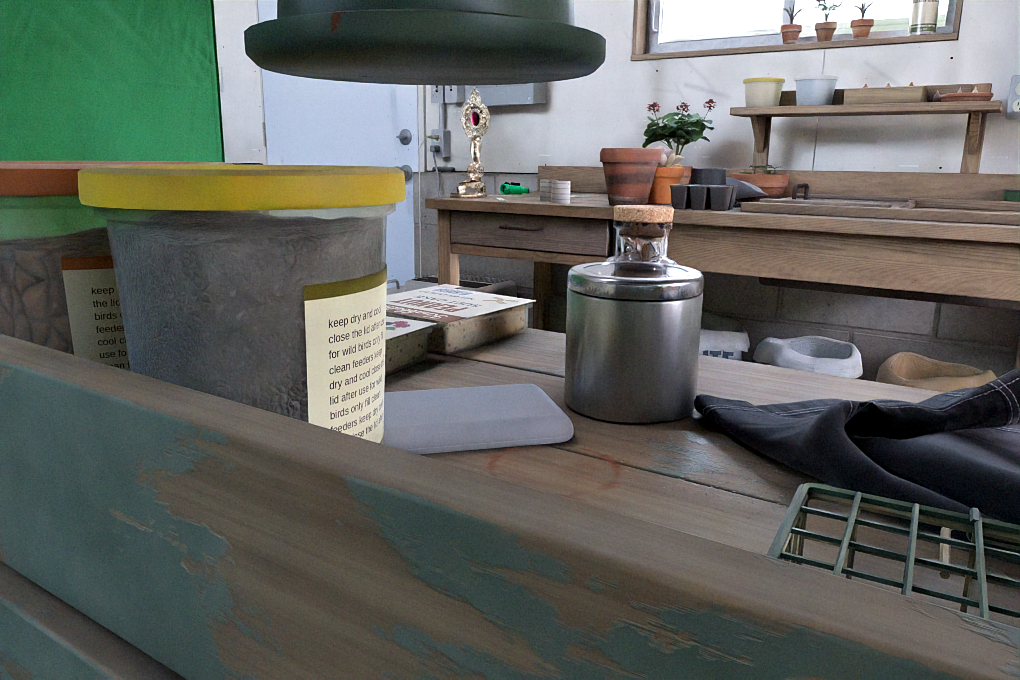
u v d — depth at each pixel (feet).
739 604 0.411
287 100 11.062
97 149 3.374
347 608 0.599
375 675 0.595
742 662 0.415
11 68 3.067
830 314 7.136
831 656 0.386
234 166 1.241
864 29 6.855
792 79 7.246
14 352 0.898
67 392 0.794
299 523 0.613
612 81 8.262
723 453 1.391
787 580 0.429
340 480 0.575
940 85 6.238
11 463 0.907
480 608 0.518
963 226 4.651
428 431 1.362
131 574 0.789
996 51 6.326
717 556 0.454
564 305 8.747
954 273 4.819
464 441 1.370
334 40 0.599
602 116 8.403
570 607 0.474
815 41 7.315
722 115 7.674
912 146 6.792
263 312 0.958
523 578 0.491
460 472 0.571
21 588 0.943
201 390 0.978
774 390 1.764
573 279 1.555
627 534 0.480
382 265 1.189
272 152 11.449
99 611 0.848
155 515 0.739
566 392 1.634
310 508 0.602
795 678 0.399
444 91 9.386
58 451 0.831
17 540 0.939
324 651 0.626
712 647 0.423
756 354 6.985
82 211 3.350
